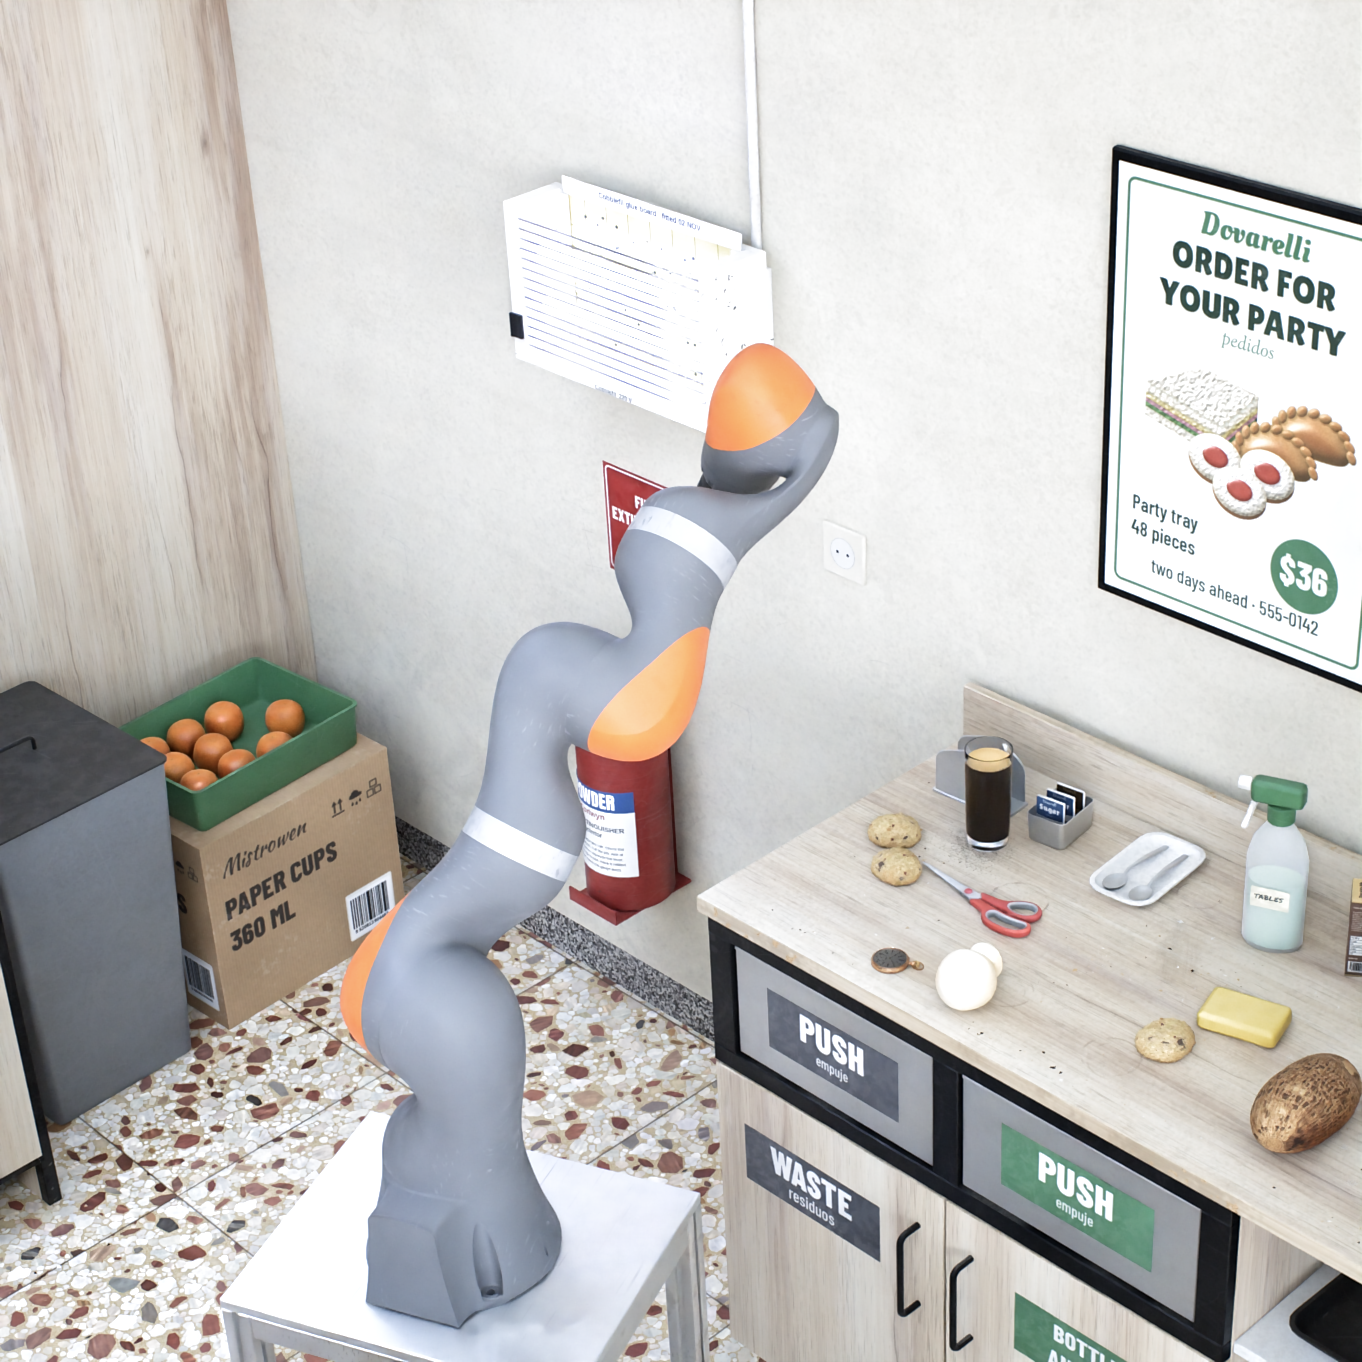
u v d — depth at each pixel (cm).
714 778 457.0
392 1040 310.8
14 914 450.1
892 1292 373.1
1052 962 351.2
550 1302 326.6
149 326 485.4
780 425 321.6
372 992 313.2
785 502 322.8
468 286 453.8
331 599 527.1
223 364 499.8
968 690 394.6
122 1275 443.1
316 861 501.0
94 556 494.2
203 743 495.2
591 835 460.3
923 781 390.0
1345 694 348.3
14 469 475.7
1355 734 349.6
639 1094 476.9
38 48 450.8
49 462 480.3
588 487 451.1
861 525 404.4
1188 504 353.2
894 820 376.3
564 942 513.2
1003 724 391.9
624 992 502.8
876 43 364.1
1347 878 354.5
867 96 369.2
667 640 313.5
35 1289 441.2
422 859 540.7
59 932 458.9
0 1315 436.3
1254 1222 310.5
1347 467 331.9
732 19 382.6
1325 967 347.6
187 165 479.3
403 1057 310.7
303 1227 340.2
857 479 401.1
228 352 499.7
